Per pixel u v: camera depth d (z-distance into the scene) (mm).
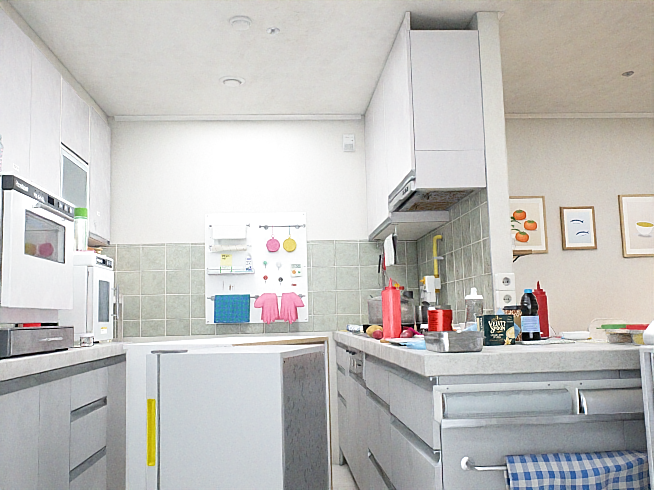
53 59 3270
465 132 2871
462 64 2906
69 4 2769
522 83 3876
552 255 4378
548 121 4485
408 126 2884
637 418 1468
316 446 2154
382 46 3288
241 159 4312
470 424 1442
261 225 4262
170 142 4294
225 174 4294
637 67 3669
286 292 4222
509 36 3210
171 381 1956
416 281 4297
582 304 4353
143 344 2732
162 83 3716
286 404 1894
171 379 1956
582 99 4200
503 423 1447
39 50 3000
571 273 4372
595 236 4389
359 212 4324
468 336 1532
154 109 4166
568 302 4348
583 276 4375
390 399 2094
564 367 1513
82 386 2426
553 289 4351
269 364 1871
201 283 4202
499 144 2873
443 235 3625
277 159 4328
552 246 4385
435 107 2875
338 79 3728
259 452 1853
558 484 1431
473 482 1497
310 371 2138
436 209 3447
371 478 2596
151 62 3411
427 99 2877
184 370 1947
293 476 1916
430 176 2837
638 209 4435
